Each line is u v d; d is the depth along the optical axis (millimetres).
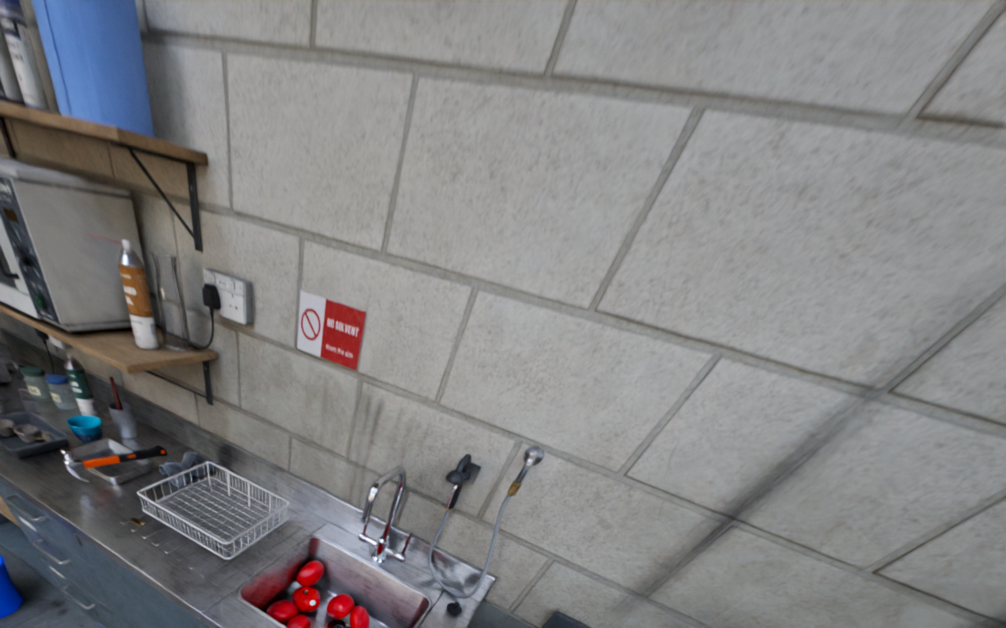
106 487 1195
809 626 739
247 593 1038
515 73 550
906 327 496
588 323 660
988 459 521
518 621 1110
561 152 568
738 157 492
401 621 1221
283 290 920
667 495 743
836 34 417
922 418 531
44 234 871
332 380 988
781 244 511
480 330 751
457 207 665
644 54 485
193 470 1298
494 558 1032
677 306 593
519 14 519
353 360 920
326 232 798
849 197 467
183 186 906
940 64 398
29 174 805
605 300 632
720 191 513
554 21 507
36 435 1281
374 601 1236
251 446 1294
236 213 878
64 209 877
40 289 943
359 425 1020
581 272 629
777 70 446
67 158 1034
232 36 696
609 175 556
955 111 407
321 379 1003
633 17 475
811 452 605
